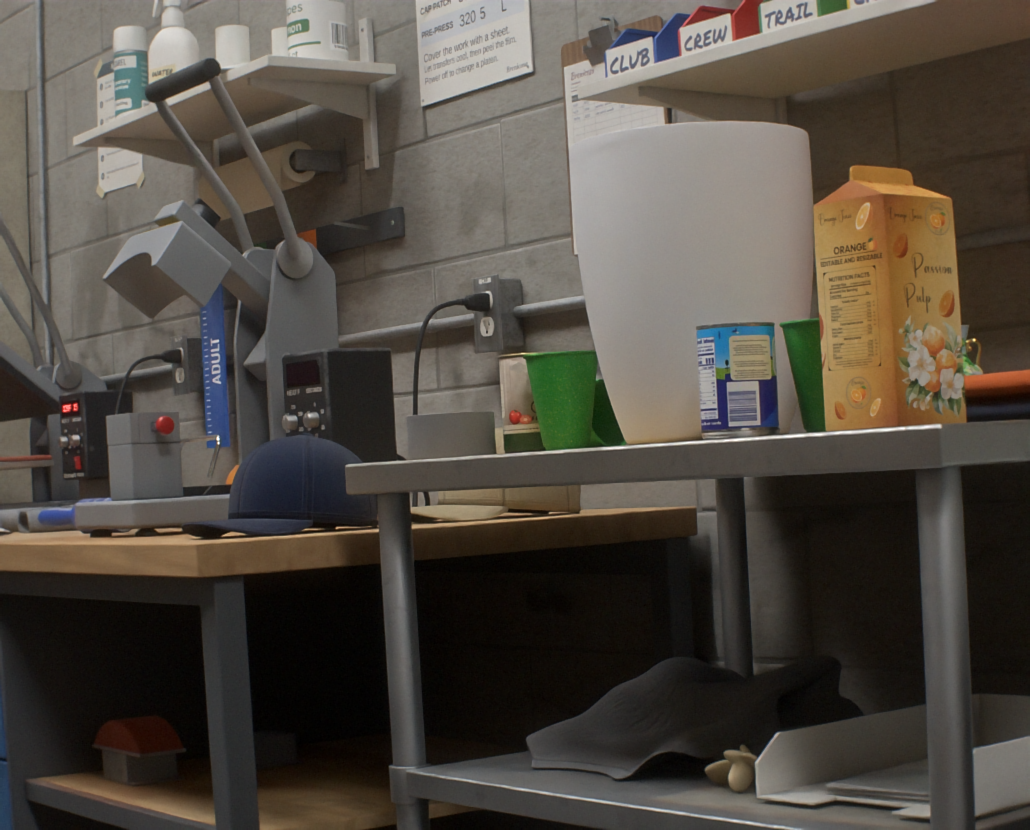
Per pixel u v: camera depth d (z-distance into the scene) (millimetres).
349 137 3429
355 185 3420
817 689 2198
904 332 1685
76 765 2891
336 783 2698
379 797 2561
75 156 4354
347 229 3418
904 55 2310
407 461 2195
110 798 2636
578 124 2911
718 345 1839
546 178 2991
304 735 3128
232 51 3339
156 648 2983
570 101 2925
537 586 3038
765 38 2234
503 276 3085
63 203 4407
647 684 2330
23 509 3562
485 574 3146
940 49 2280
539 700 3043
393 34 3312
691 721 2264
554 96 2970
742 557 2583
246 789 2287
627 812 1938
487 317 3036
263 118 3597
